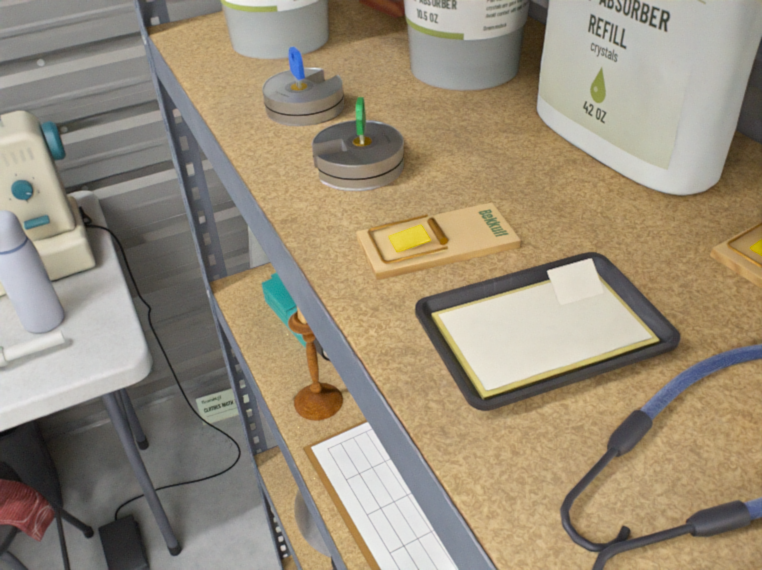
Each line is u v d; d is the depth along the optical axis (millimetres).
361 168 529
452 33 623
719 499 335
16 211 1285
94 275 1375
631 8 473
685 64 458
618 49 495
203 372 2122
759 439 359
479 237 483
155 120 1618
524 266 469
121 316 1284
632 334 408
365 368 412
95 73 1499
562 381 378
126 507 1839
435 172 558
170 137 879
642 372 396
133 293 1868
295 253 489
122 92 1547
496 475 351
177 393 2118
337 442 831
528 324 417
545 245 485
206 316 2017
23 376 1183
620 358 389
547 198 526
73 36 1437
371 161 532
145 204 1724
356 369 419
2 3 1351
